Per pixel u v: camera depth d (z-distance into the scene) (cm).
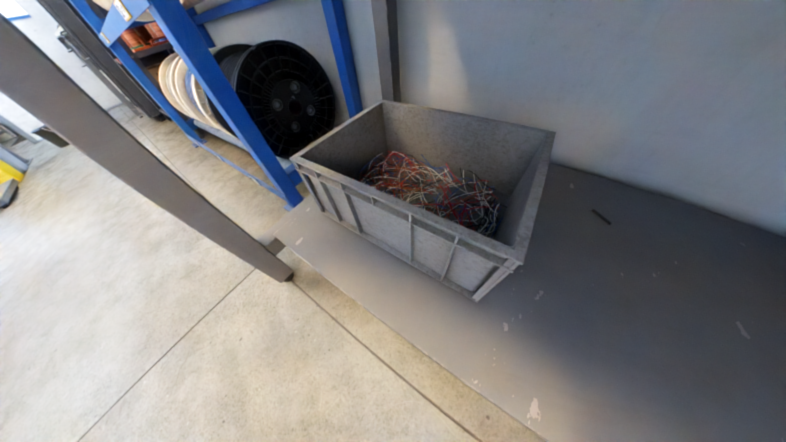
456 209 42.5
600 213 40.1
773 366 20.7
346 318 49.2
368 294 34.2
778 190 30.2
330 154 40.4
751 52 23.7
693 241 33.6
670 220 37.1
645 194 42.1
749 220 35.5
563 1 33.1
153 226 79.0
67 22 108.2
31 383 42.6
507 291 32.2
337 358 43.8
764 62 23.4
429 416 36.1
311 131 79.1
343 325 48.3
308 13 64.6
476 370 26.0
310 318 50.0
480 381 25.1
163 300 56.5
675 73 30.5
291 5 65.8
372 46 61.0
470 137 40.6
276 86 60.3
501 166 41.0
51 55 201.9
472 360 26.7
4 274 69.8
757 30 22.2
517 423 33.9
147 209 87.3
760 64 23.8
